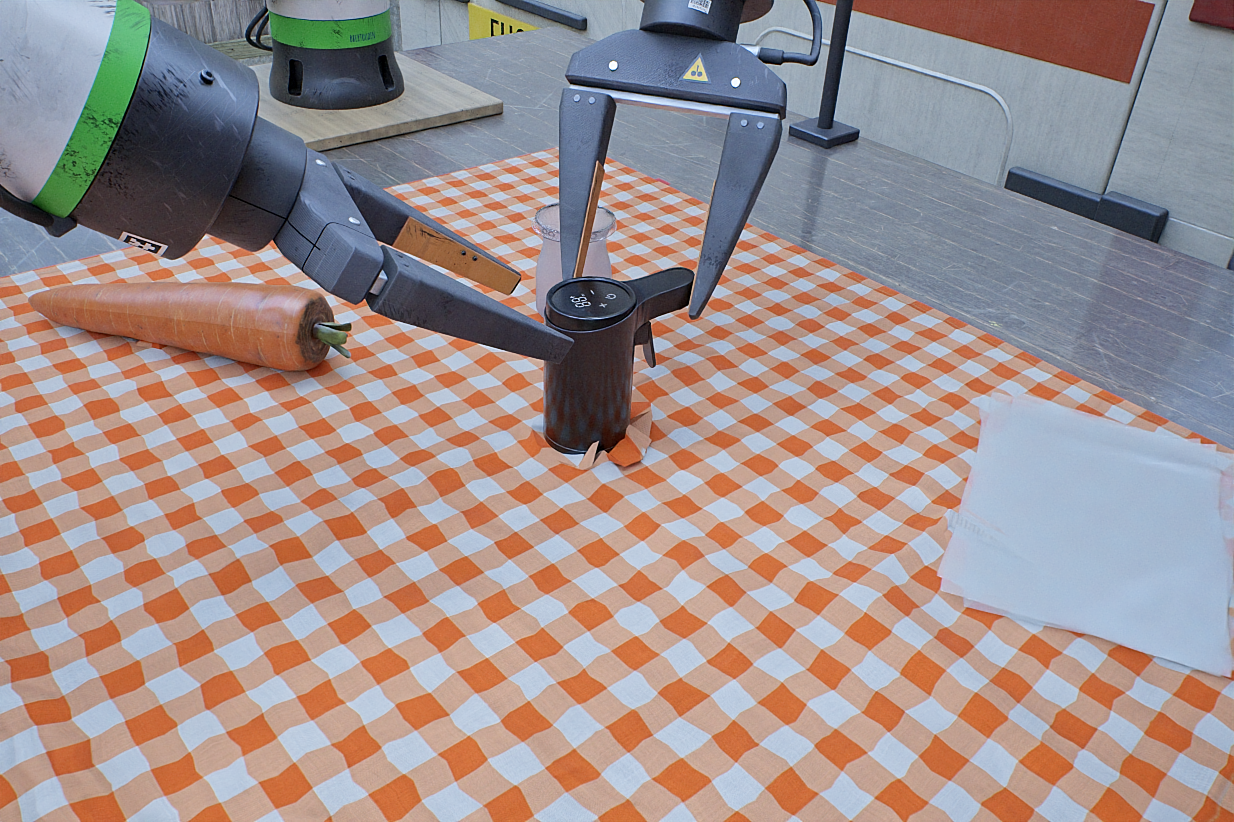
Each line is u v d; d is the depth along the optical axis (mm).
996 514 646
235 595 557
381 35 1177
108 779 460
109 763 467
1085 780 479
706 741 493
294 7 1123
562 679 520
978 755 494
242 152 460
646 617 559
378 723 493
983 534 617
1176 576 606
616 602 567
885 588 575
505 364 761
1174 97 1330
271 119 1138
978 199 1083
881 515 640
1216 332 863
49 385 715
